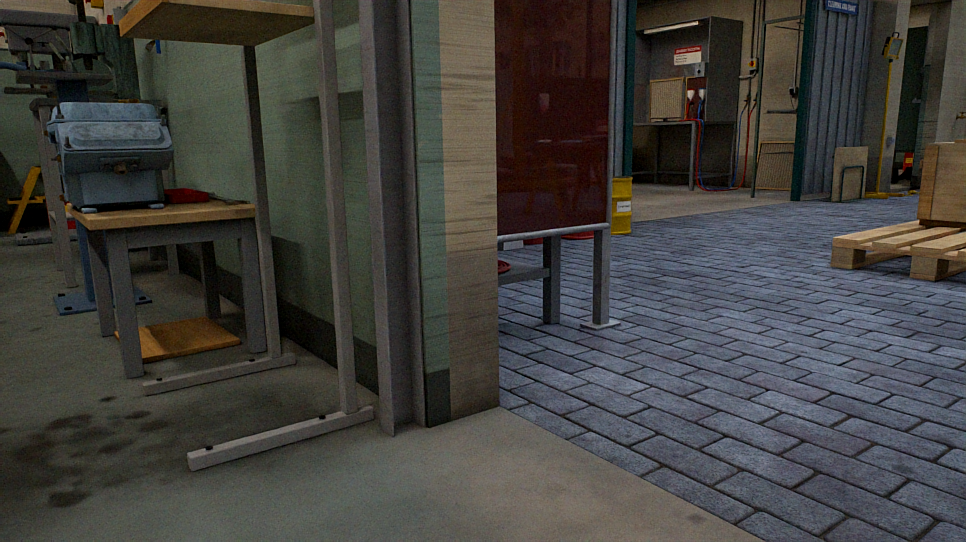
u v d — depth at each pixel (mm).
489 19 1402
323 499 1191
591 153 2063
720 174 8044
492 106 1442
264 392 1707
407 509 1154
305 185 1871
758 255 3535
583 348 2025
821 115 6368
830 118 6477
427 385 1457
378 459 1337
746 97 7875
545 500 1175
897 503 1158
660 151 9060
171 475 1287
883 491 1189
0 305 2695
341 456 1353
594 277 2230
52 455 1378
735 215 5319
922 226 3491
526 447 1378
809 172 6442
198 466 1303
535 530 1086
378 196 1332
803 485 1215
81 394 1714
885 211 5425
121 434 1473
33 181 4980
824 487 1206
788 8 7379
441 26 1336
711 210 5688
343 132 1623
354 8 1488
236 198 2434
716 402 1595
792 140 7549
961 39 7540
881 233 3266
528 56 1857
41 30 4285
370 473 1281
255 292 1995
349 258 1697
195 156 2839
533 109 1898
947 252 2845
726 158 8260
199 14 1280
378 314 1407
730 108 7946
